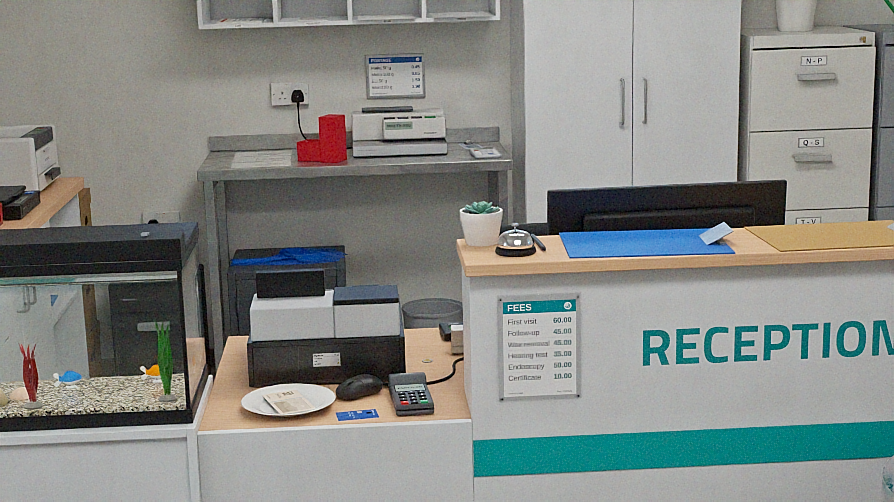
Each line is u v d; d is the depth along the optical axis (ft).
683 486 9.354
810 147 16.813
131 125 17.735
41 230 9.623
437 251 18.355
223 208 17.829
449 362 10.442
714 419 9.258
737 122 16.655
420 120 17.139
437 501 9.270
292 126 17.863
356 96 17.826
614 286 9.005
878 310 9.153
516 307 8.977
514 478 9.266
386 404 9.540
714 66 16.484
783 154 16.813
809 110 16.709
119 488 9.085
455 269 18.426
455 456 9.205
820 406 9.283
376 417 9.278
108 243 8.763
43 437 8.934
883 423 9.328
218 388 9.980
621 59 16.398
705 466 9.330
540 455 9.230
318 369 9.951
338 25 17.608
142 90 17.643
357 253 18.295
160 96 17.674
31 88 17.553
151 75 17.607
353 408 9.477
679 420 9.244
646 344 9.106
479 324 9.008
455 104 17.927
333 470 9.175
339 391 9.639
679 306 9.063
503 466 9.232
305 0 17.480
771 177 16.869
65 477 9.046
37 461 9.009
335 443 9.133
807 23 17.020
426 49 17.744
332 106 17.836
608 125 16.568
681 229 9.594
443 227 18.286
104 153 17.795
